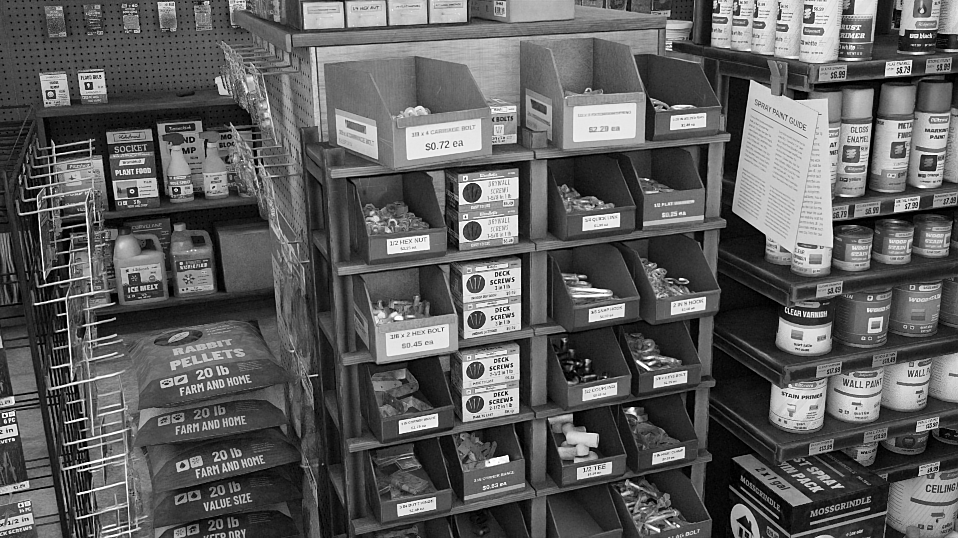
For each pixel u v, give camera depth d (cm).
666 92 204.8
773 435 205.4
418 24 196.0
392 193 198.6
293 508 274.4
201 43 401.1
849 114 187.8
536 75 188.8
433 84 188.1
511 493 199.4
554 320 194.1
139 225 405.1
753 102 193.7
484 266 183.6
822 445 204.0
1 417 142.1
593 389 195.2
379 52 191.5
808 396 203.5
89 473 215.7
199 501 244.5
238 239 402.6
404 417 182.7
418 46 193.7
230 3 397.4
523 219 189.0
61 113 365.7
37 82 385.2
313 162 182.2
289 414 283.6
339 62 184.7
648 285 190.5
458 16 197.4
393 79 191.2
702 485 218.8
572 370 207.5
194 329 262.7
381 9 192.0
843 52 181.2
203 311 407.4
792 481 209.4
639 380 198.5
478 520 217.8
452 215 182.0
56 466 149.8
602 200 199.0
